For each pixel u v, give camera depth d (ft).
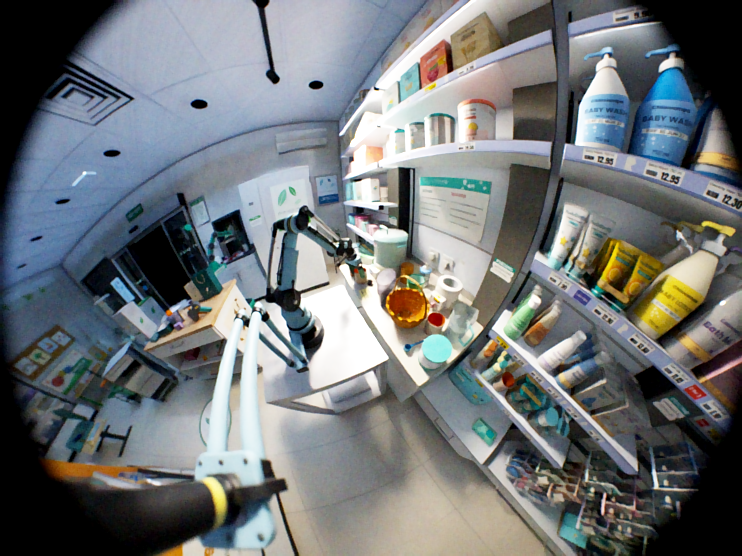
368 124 1.878
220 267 3.678
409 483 1.047
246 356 0.328
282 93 1.394
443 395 2.165
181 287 8.375
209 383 2.192
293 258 1.251
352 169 3.279
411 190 2.703
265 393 0.958
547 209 0.708
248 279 5.623
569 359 0.435
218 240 4.459
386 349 2.175
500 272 1.359
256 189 3.440
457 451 1.385
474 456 0.904
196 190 2.421
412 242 3.378
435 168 1.910
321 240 1.605
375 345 1.622
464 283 2.331
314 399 3.015
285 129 3.438
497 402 1.076
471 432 1.331
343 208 7.673
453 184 1.762
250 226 4.047
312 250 6.153
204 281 2.252
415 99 0.773
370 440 2.118
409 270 2.568
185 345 1.381
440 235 2.514
